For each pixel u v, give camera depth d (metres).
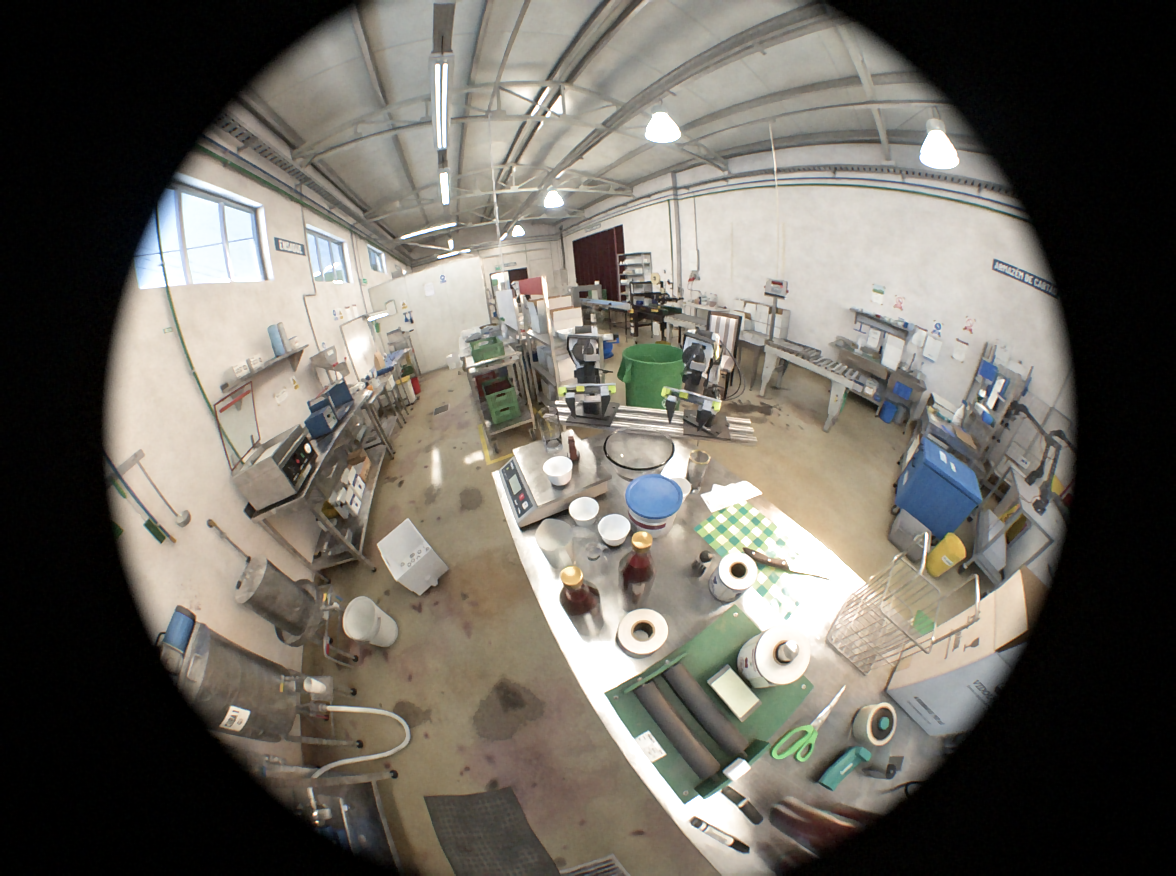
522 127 2.569
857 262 2.102
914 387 1.652
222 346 0.508
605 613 0.509
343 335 2.506
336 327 2.401
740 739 0.160
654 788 0.147
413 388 4.122
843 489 1.572
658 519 0.615
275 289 1.032
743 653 0.297
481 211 7.374
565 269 11.295
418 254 8.392
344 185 1.764
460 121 1.410
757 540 0.605
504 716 0.687
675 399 0.669
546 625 1.152
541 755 0.522
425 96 0.942
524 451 0.910
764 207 3.066
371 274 3.831
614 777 0.420
